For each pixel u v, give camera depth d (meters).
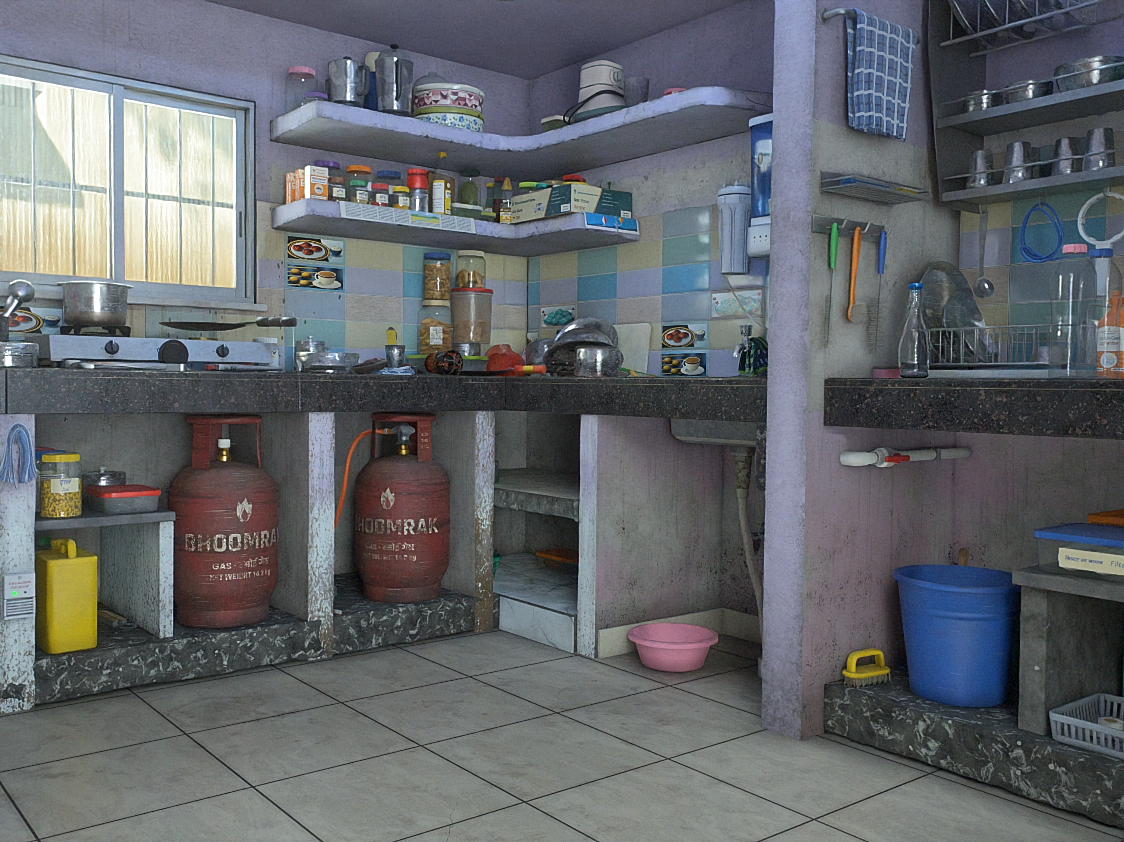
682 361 3.636
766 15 3.341
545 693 2.802
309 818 1.989
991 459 2.760
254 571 3.009
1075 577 2.097
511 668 3.042
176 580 2.985
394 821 1.979
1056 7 2.393
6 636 2.592
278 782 2.165
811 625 2.472
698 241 3.570
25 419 2.601
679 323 3.647
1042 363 2.335
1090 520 2.316
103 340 2.877
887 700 2.384
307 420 3.080
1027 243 2.668
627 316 3.857
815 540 2.471
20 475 2.576
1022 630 2.189
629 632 3.105
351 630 3.186
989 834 1.961
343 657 3.143
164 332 3.420
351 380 3.131
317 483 3.099
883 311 2.537
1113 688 2.354
